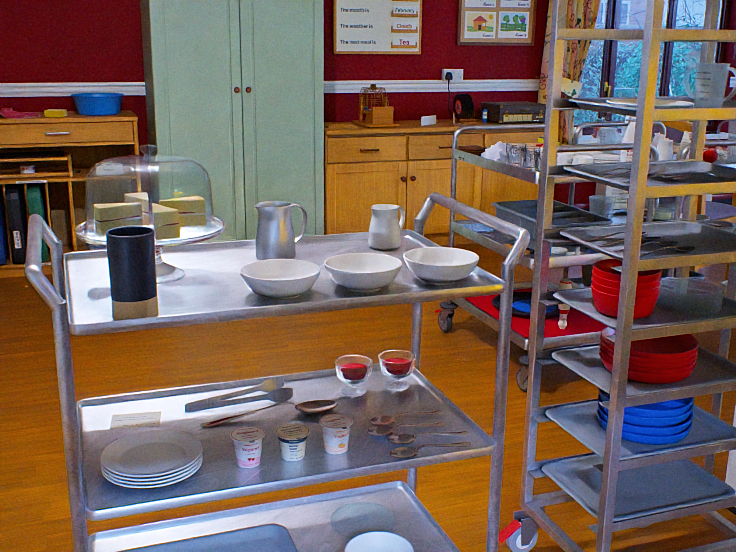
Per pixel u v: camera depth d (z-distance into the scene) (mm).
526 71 6175
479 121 5932
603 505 1992
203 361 3742
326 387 2068
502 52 6074
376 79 5810
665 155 3627
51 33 5062
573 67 6142
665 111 1787
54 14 5042
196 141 5026
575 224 3559
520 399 3393
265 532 2057
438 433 1813
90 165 5316
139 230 1491
